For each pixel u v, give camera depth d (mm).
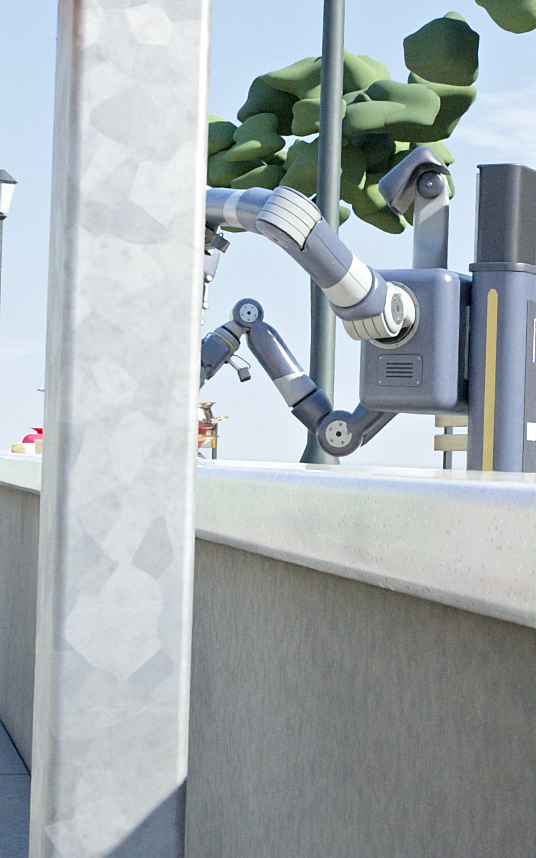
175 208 852
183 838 853
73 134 845
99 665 844
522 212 3845
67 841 840
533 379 3869
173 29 853
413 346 3823
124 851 845
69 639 841
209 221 3727
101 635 844
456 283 3831
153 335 850
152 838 848
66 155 851
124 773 846
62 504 842
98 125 846
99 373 845
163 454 850
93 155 845
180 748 851
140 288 849
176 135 853
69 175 846
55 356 867
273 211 3483
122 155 848
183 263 853
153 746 848
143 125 850
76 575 842
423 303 3816
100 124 846
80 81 845
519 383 3816
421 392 3813
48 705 846
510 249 3829
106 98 847
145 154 850
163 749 849
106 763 844
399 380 3833
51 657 844
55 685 841
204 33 856
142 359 849
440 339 3803
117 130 847
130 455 847
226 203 3634
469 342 3881
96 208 845
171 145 852
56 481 846
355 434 4161
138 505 848
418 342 3819
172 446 851
